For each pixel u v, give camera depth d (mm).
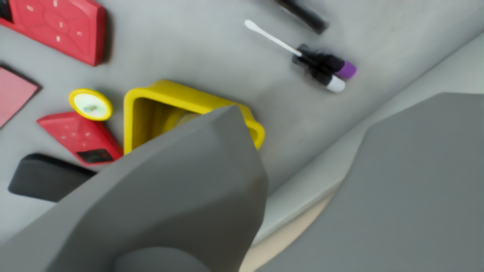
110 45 178
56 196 284
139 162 59
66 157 258
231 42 178
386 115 214
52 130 215
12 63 189
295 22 171
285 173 294
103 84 200
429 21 178
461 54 189
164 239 64
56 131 216
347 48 186
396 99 214
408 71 203
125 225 54
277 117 230
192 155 72
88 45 165
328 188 237
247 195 98
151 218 61
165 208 65
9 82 195
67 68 191
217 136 79
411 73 205
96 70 192
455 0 172
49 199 287
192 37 175
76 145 228
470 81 175
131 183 56
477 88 170
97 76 195
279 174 295
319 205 258
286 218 278
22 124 227
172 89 177
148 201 60
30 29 160
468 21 181
